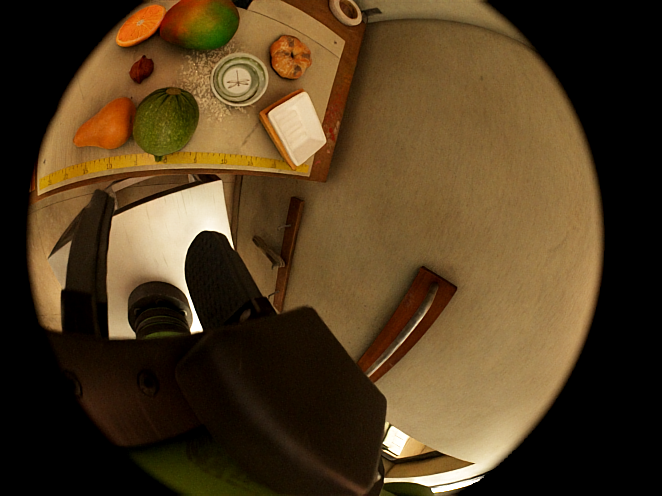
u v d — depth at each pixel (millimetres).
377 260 446
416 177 346
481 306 256
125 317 237
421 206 349
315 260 612
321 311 623
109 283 195
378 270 447
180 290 341
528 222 170
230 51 155
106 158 109
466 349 271
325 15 203
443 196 309
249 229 967
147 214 235
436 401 305
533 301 153
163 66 103
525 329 157
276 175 381
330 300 584
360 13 217
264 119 235
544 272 136
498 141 190
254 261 971
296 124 287
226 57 147
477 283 266
